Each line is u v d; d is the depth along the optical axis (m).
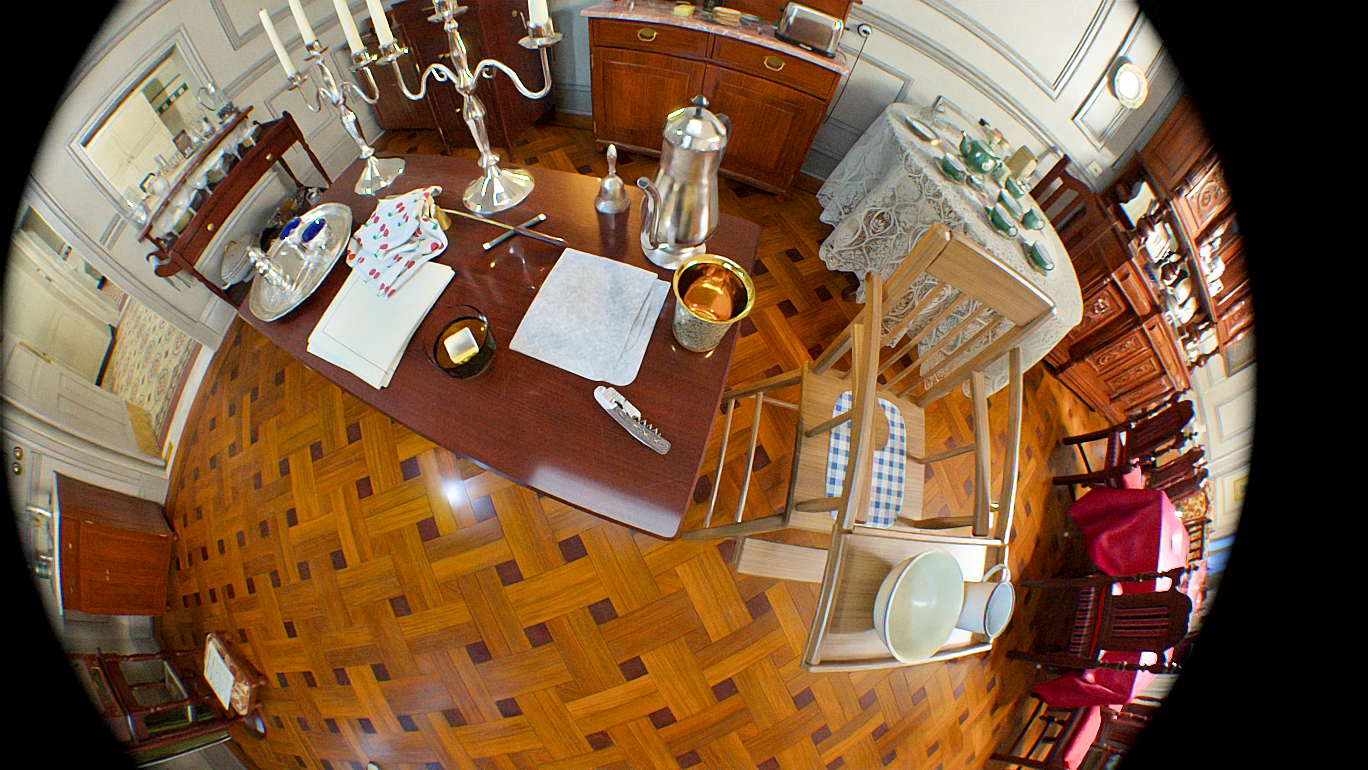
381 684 0.782
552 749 0.750
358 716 0.698
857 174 1.106
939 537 0.349
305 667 0.740
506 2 0.962
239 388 1.176
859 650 0.310
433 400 0.426
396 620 0.895
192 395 1.135
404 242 0.506
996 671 0.708
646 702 0.840
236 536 0.904
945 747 0.585
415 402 0.424
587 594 0.984
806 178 1.751
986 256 0.306
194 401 1.123
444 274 0.488
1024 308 0.331
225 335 1.292
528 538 1.045
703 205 0.399
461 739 0.732
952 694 0.718
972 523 0.398
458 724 0.759
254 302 0.457
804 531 1.063
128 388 1.081
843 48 1.029
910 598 0.324
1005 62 0.580
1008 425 0.396
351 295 0.477
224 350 1.254
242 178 0.758
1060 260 0.688
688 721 0.808
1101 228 0.579
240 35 0.531
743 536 0.763
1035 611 0.792
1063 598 0.769
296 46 0.908
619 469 0.403
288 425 1.130
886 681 0.808
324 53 1.123
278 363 1.238
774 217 1.595
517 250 0.519
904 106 0.932
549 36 0.289
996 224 0.642
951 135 0.908
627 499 0.390
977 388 0.466
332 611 0.868
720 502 1.104
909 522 0.554
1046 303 0.296
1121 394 0.919
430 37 1.010
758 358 1.300
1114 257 0.576
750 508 1.095
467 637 0.901
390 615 0.900
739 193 1.650
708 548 1.046
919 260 0.365
